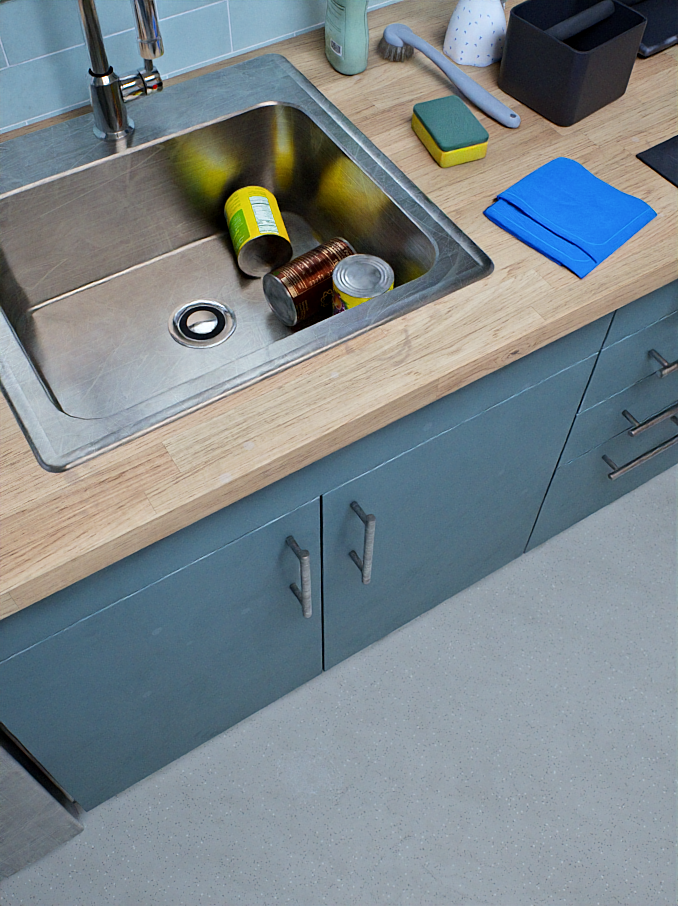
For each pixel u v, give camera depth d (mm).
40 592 801
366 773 1570
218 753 1588
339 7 1143
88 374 1130
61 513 816
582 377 1210
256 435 868
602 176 1096
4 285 1136
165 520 827
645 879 1475
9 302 1152
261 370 910
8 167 1094
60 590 891
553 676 1673
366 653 1697
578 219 1035
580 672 1678
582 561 1812
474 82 1169
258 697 1430
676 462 1758
